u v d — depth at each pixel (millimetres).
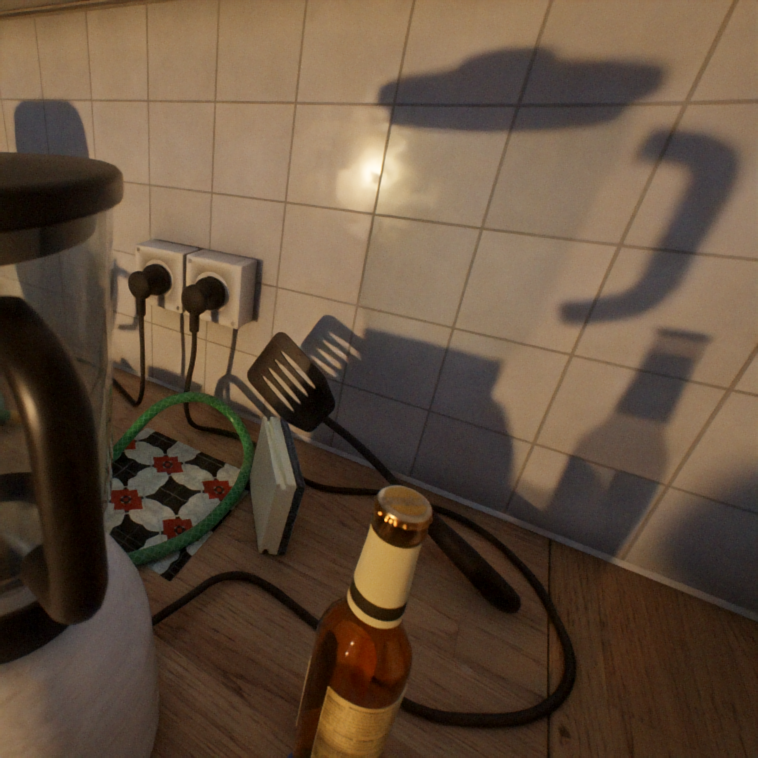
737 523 411
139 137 618
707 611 433
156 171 622
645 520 447
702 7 326
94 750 245
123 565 291
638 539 456
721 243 357
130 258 704
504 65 389
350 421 590
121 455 599
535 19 370
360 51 443
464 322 475
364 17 432
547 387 453
